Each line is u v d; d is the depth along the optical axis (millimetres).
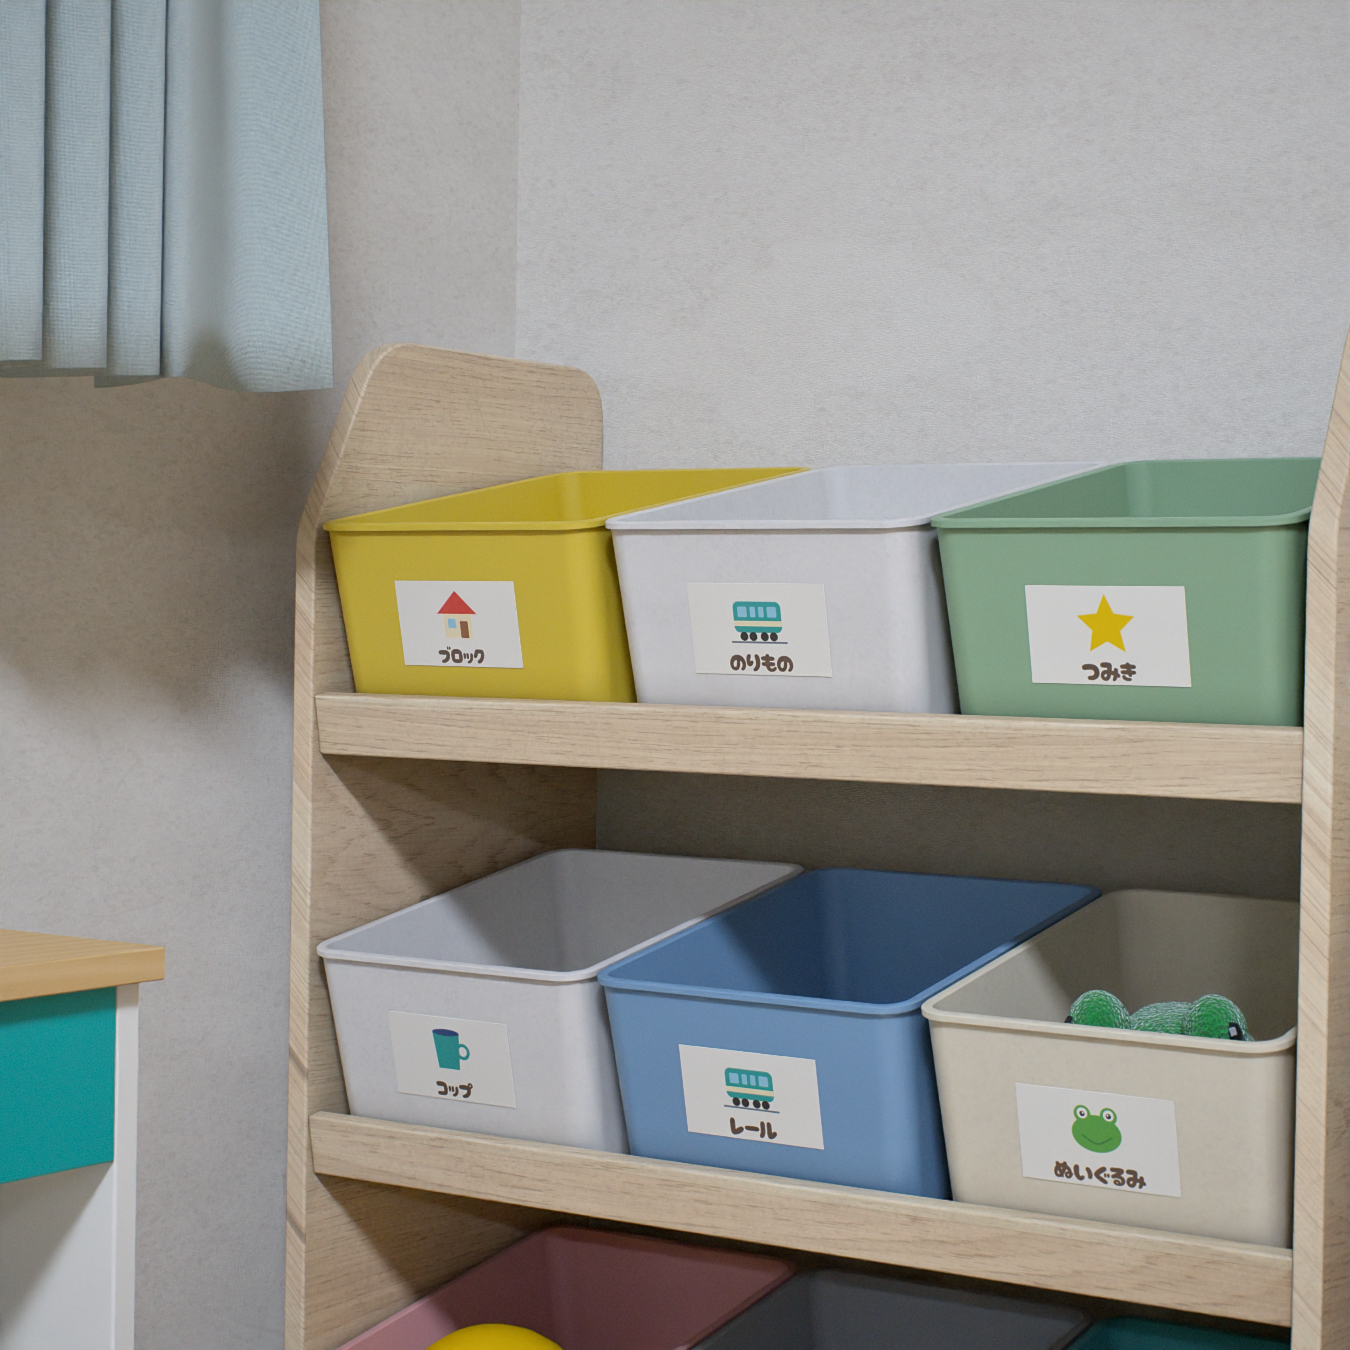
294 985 1656
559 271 1939
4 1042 1186
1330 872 1310
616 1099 1578
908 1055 1441
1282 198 1649
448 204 1893
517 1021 1567
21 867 1580
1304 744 1316
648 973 1572
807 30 1828
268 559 1749
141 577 1655
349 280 1808
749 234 1853
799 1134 1478
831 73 1818
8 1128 1189
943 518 1414
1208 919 1601
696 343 1876
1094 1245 1378
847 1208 1454
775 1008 1468
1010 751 1403
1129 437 1704
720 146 1865
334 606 1664
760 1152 1495
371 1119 1636
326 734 1649
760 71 1848
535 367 1829
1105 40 1711
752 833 1853
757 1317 1682
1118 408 1707
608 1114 1572
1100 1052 1368
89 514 1618
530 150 1952
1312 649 1313
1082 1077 1377
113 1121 1241
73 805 1613
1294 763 1322
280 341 1499
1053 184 1731
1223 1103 1338
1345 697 1321
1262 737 1328
